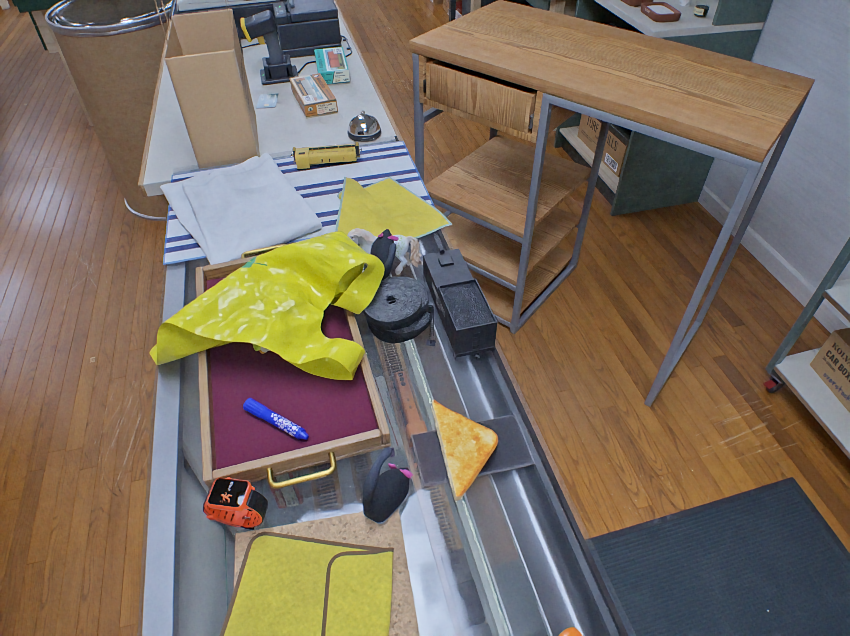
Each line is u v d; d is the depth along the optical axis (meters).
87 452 1.836
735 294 2.331
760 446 1.830
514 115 1.613
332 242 0.878
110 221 2.726
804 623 1.446
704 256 2.502
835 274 1.579
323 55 1.681
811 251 2.207
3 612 1.484
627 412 1.931
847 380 1.721
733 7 2.102
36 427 1.903
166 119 1.497
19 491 1.737
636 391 1.992
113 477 1.773
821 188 2.105
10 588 1.529
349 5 4.917
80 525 1.661
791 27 2.083
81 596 1.518
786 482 1.735
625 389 1.999
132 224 2.706
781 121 1.332
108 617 1.481
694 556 1.581
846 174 1.990
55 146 3.257
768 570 1.546
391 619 0.612
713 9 2.276
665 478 1.757
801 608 1.472
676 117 1.343
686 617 1.466
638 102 1.398
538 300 2.279
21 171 3.071
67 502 1.712
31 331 2.219
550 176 2.092
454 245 2.163
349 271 0.882
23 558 1.589
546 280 2.304
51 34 3.025
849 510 1.667
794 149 2.190
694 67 1.552
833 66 1.950
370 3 4.948
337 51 1.700
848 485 1.725
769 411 1.925
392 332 0.871
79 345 2.165
